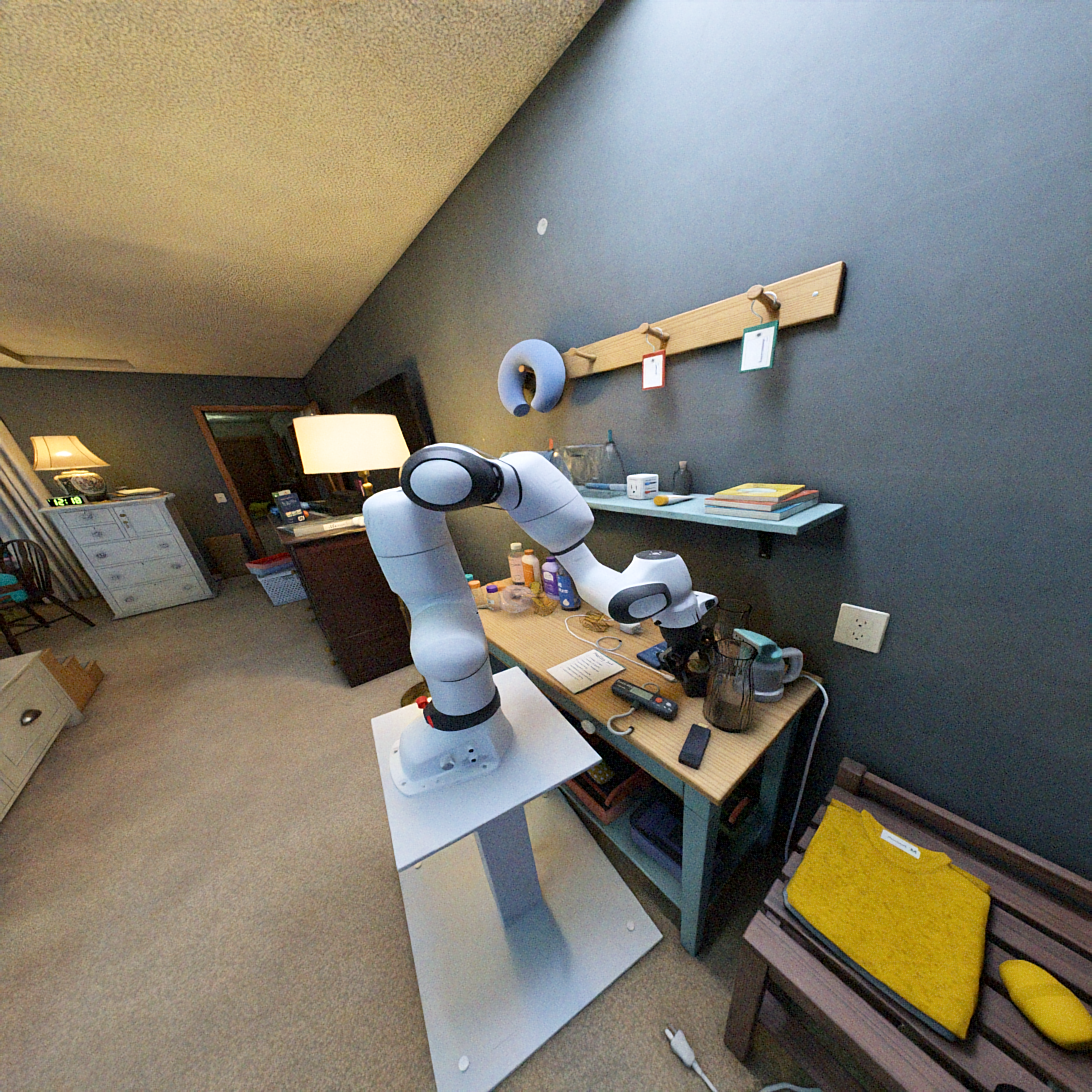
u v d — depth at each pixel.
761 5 0.542
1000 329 0.476
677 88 0.650
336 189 1.135
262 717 1.640
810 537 0.722
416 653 0.506
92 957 0.870
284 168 1.039
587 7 0.699
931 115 0.463
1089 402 0.445
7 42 0.693
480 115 0.913
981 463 0.525
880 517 0.630
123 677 2.027
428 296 1.489
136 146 0.936
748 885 0.923
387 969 0.817
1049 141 0.411
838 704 0.786
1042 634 0.534
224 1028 0.747
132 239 1.316
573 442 1.133
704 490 0.858
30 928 0.933
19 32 0.679
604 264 0.863
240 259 1.493
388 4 0.673
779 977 0.520
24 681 1.464
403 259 1.542
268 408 3.720
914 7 0.447
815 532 0.712
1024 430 0.487
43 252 1.358
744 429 0.749
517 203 0.998
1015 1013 0.455
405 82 0.818
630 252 0.808
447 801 0.590
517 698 0.817
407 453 1.286
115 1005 0.789
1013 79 0.415
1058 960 0.496
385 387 1.848
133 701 1.813
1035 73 0.404
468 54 0.769
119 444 3.188
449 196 1.196
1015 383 0.481
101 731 1.620
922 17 0.445
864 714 0.753
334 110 0.874
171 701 1.794
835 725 0.805
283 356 2.962
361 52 0.751
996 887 0.577
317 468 1.142
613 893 0.917
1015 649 0.559
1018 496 0.509
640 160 0.732
